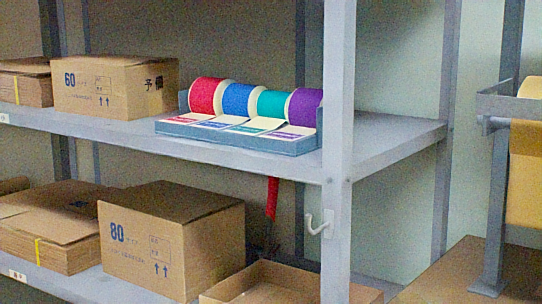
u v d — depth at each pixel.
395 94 1.672
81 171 2.499
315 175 1.200
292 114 1.366
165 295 1.700
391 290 1.732
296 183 1.911
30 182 2.638
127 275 1.784
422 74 1.618
